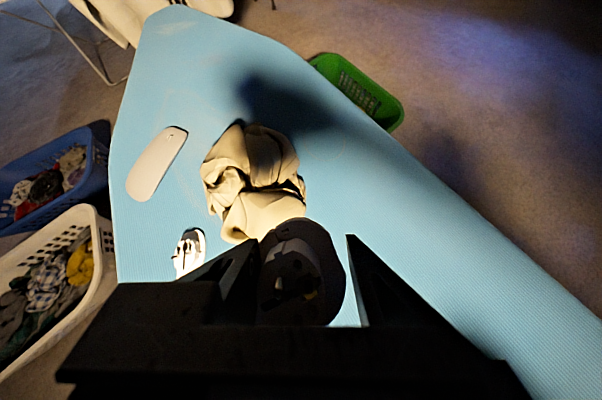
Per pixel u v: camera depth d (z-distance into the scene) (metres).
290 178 0.285
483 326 0.199
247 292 0.076
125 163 0.356
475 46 1.452
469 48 1.449
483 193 0.944
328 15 1.903
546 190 0.918
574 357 0.182
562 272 0.768
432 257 0.232
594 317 0.194
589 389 0.172
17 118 1.663
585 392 0.171
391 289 0.070
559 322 0.194
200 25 0.581
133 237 0.286
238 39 0.518
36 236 0.873
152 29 0.603
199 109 0.403
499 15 1.600
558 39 1.390
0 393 0.783
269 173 0.263
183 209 0.299
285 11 2.038
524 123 1.100
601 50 1.296
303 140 0.336
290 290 0.082
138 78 0.483
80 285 0.818
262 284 0.084
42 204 1.053
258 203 0.236
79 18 2.577
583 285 0.742
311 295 0.080
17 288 0.828
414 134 1.146
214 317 0.053
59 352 0.827
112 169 0.353
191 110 0.405
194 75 0.463
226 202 0.260
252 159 0.267
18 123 1.627
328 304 0.089
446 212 0.255
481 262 0.225
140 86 0.466
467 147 1.069
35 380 0.790
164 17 0.635
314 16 1.923
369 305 0.067
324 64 1.314
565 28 1.437
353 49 1.600
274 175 0.271
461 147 1.073
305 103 0.378
